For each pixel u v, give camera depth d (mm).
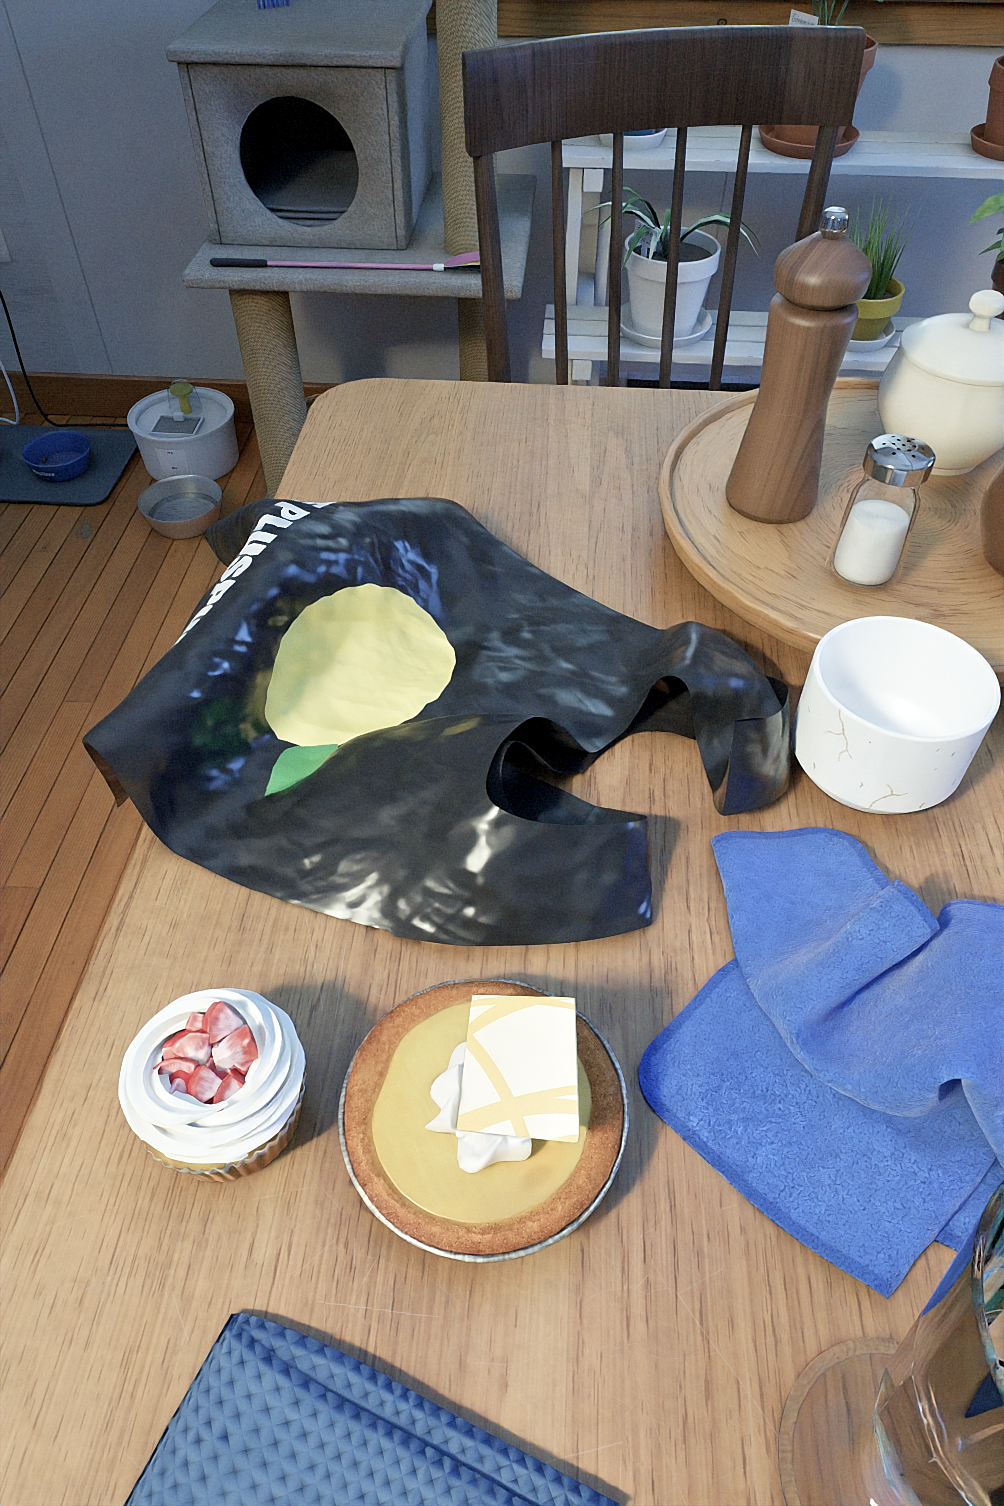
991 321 610
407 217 1510
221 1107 351
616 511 671
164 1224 367
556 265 1105
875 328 1543
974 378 586
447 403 767
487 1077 364
